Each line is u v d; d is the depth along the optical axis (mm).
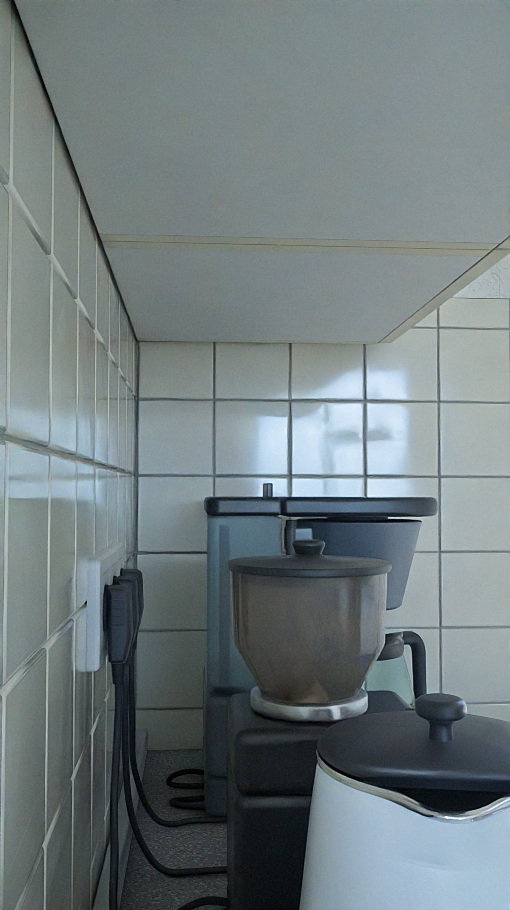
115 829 608
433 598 1144
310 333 1056
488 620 1149
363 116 448
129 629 635
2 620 337
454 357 1160
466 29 364
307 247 687
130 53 384
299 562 614
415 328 1161
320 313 939
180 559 1121
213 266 745
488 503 1155
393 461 1148
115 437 826
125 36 370
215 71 401
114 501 819
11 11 354
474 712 1142
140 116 448
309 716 597
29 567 393
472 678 1144
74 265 536
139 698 1110
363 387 1152
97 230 664
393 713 447
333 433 1143
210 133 470
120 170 523
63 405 494
